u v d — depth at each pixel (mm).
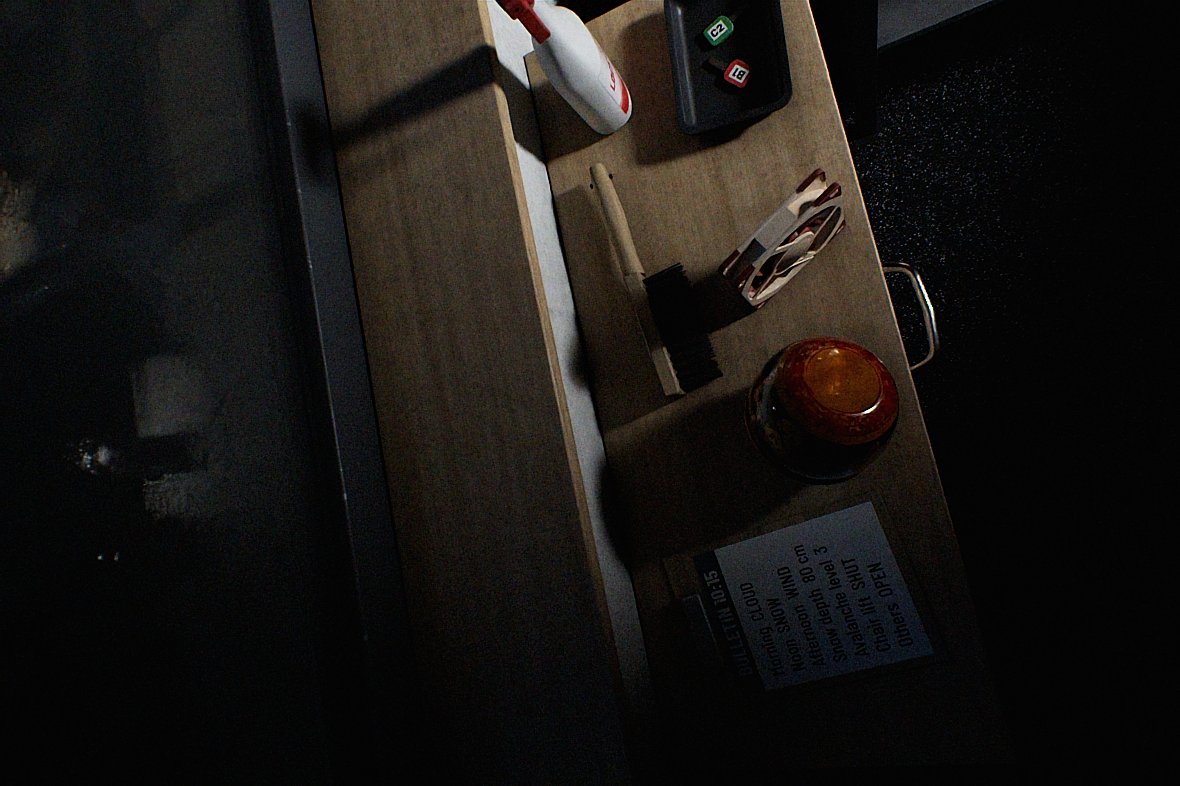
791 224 537
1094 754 1214
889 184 1399
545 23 584
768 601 643
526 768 597
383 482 673
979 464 1309
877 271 621
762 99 668
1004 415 1296
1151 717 1184
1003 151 1317
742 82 672
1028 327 1286
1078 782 1222
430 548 651
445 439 649
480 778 616
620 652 638
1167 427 1193
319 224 678
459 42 665
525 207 640
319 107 723
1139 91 1233
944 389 1340
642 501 704
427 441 658
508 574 614
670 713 681
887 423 525
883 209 1402
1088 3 1271
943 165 1359
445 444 649
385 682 611
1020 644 1268
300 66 711
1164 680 1179
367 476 654
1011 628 1275
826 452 524
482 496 629
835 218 601
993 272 1315
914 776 1330
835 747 616
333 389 640
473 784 619
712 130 691
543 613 598
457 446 643
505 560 616
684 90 689
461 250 652
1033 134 1298
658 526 695
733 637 655
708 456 677
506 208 633
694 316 685
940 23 1087
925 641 587
